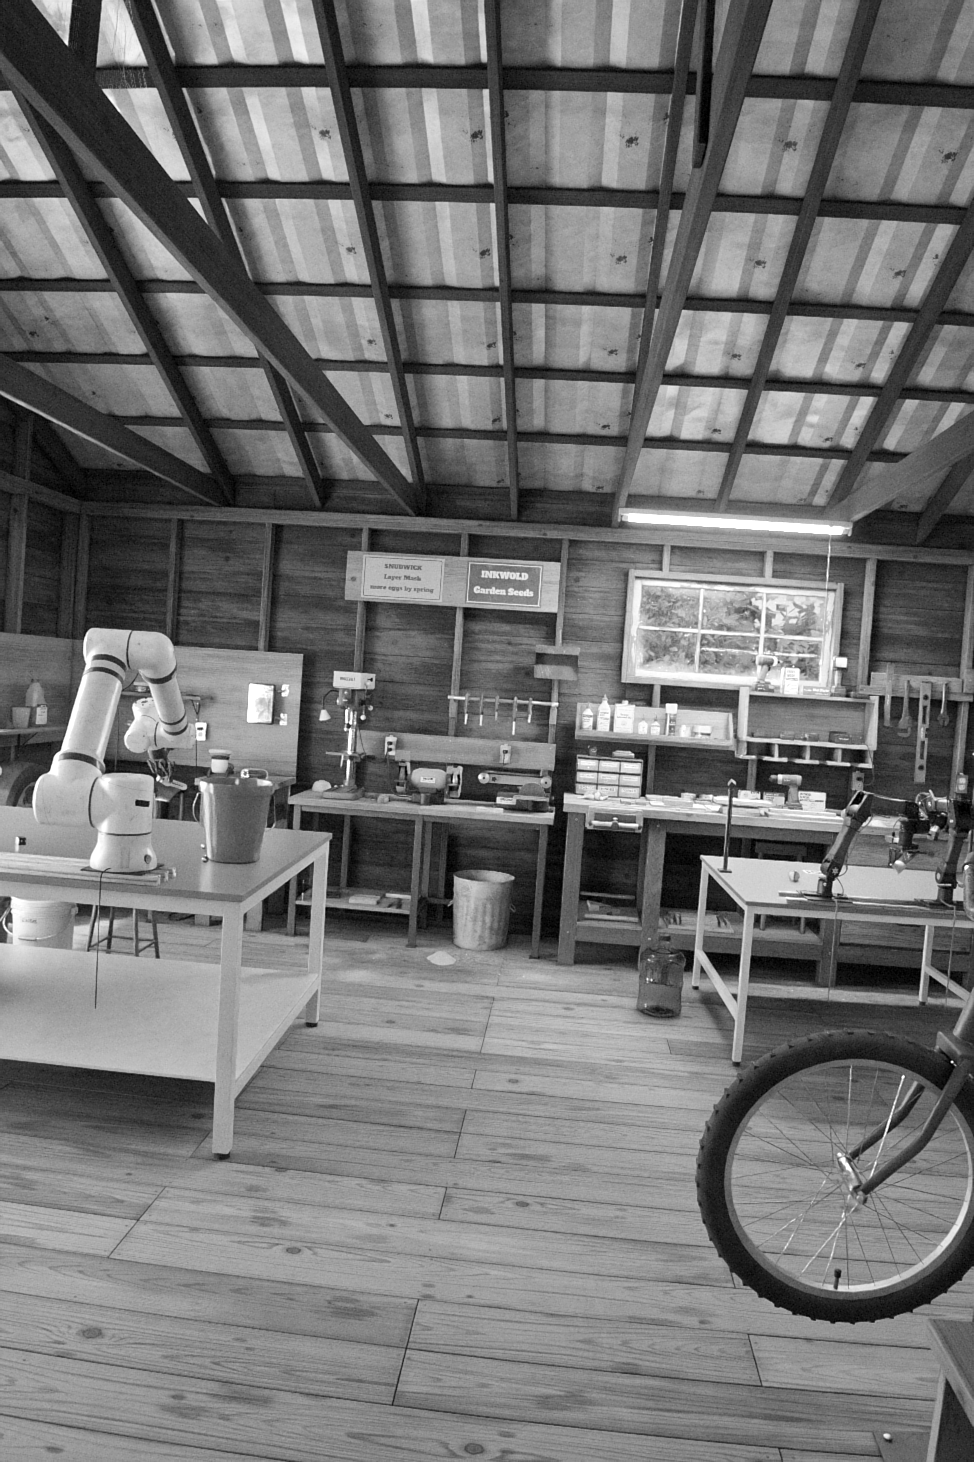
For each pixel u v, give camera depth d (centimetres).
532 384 516.3
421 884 627.0
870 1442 199.0
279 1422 195.5
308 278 459.2
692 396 512.8
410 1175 303.2
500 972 529.9
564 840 618.5
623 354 488.3
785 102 352.8
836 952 539.6
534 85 354.2
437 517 618.0
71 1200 272.9
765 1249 272.9
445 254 439.5
